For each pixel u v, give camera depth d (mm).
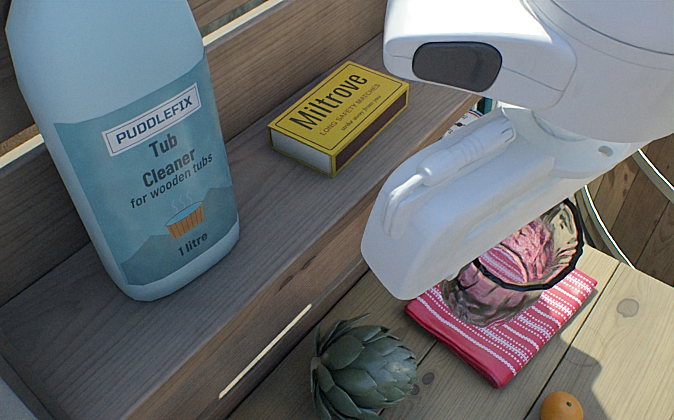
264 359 768
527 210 296
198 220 381
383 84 525
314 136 479
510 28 207
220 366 685
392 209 236
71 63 273
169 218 361
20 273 405
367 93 517
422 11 222
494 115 266
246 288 409
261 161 496
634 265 1800
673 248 1632
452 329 810
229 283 412
